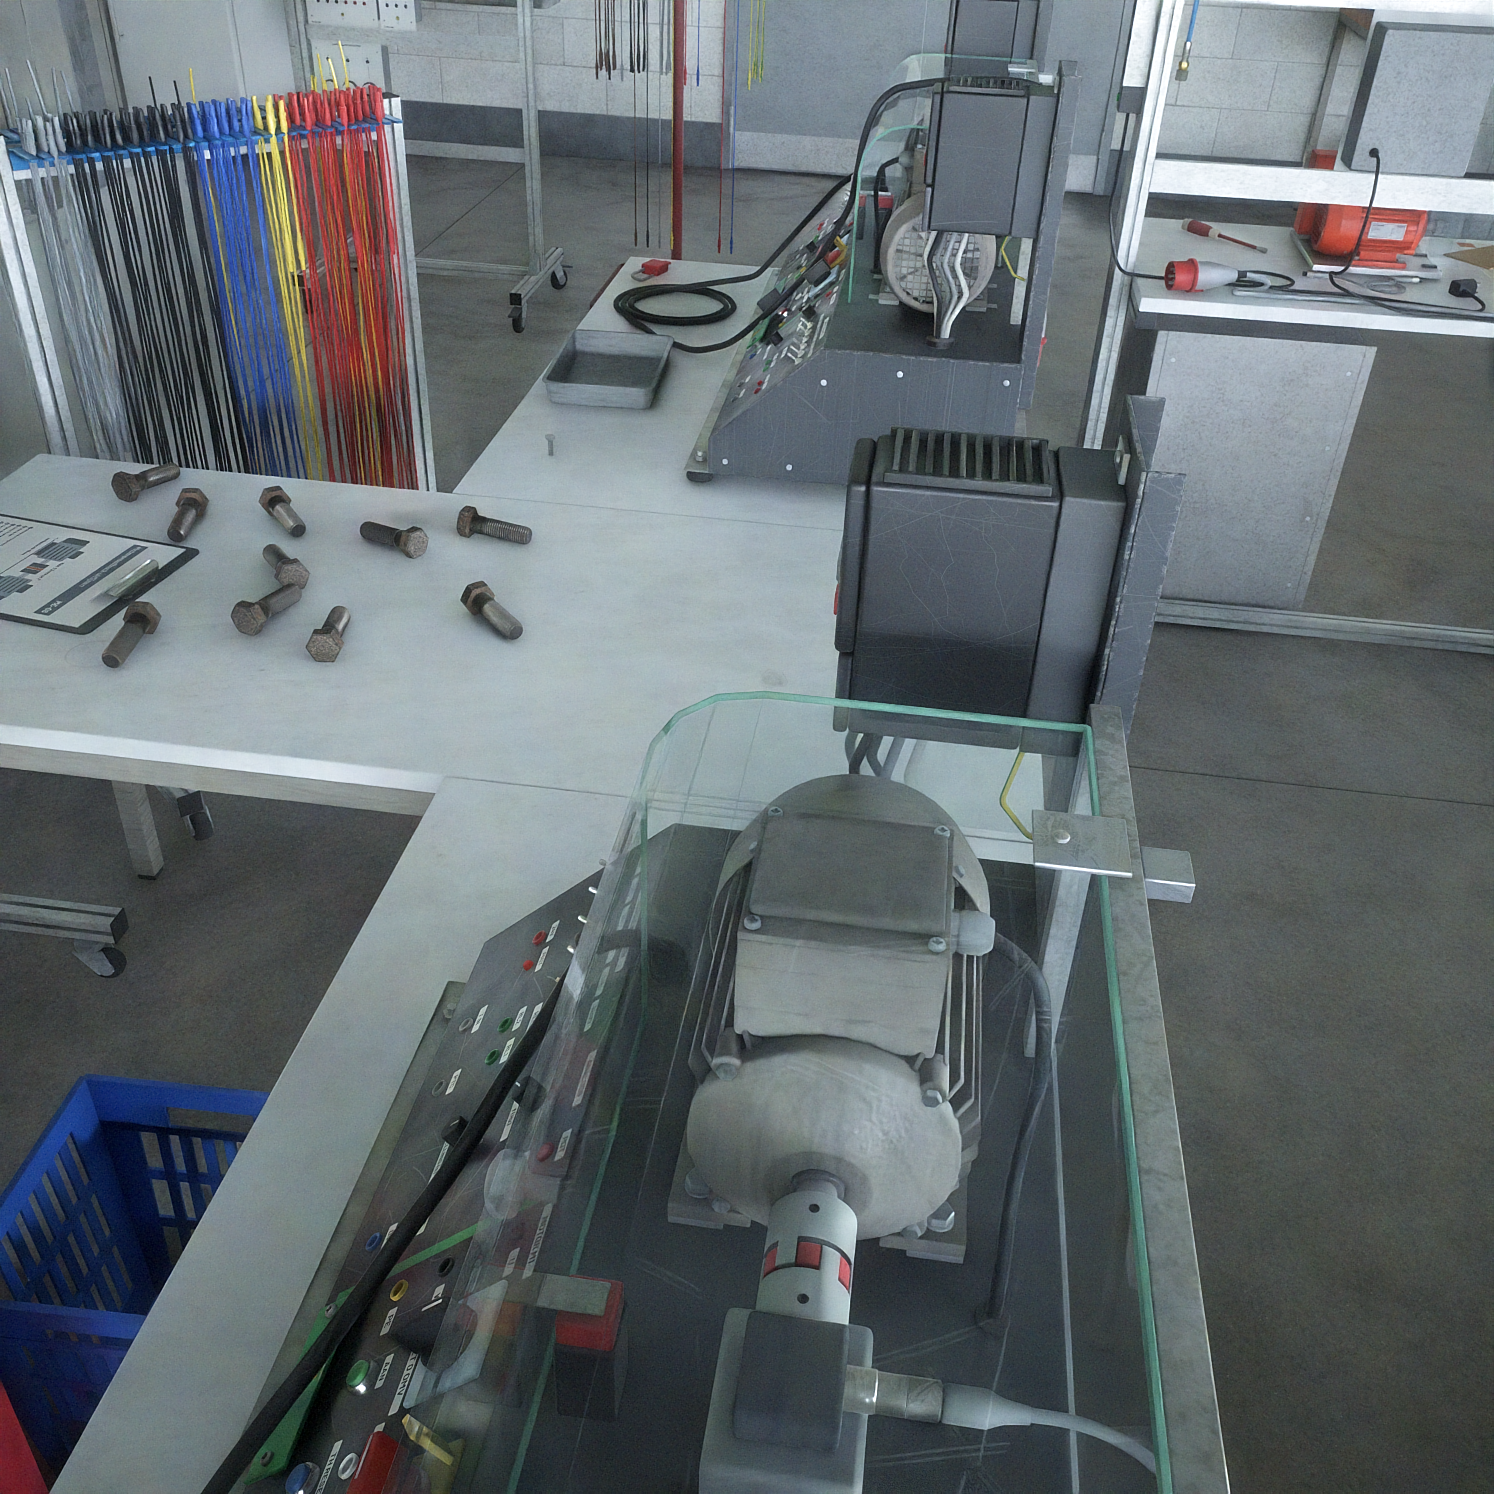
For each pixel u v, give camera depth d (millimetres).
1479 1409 1737
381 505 1957
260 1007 2208
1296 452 3102
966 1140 689
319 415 4167
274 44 6688
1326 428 3065
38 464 2022
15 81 6566
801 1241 630
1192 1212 1957
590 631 1696
